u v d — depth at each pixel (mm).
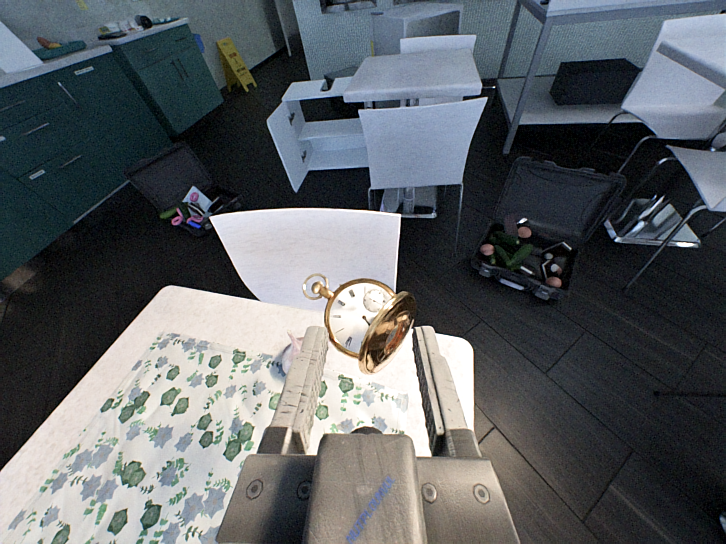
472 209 1678
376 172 1130
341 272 649
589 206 1224
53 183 1749
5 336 1418
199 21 3405
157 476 300
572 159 1914
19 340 1391
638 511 759
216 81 3747
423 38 1510
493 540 63
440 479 73
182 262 1647
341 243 596
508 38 2247
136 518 278
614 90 1851
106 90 2003
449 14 1679
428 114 883
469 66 1141
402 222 1669
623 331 1089
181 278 1558
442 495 70
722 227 1377
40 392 1190
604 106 1898
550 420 920
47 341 1367
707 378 951
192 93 2915
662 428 873
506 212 1447
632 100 1413
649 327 1088
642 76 1326
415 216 1673
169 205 1873
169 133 2783
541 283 1173
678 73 1303
